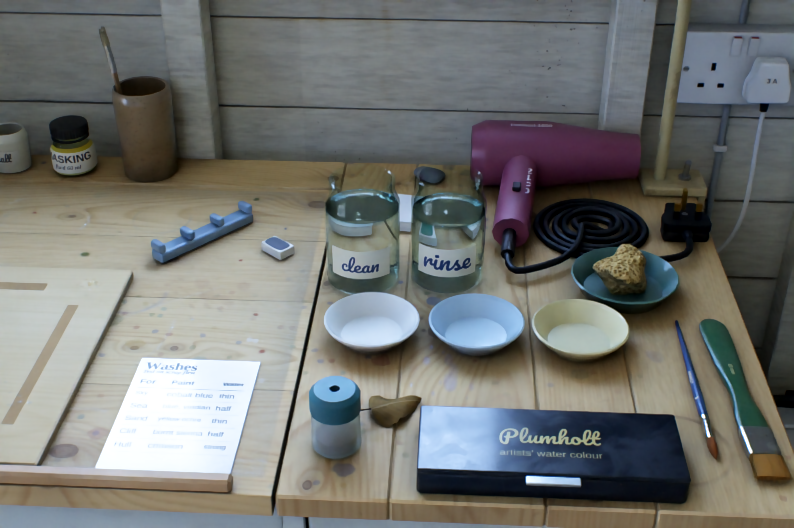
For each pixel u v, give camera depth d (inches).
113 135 51.95
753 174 48.85
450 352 37.31
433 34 48.32
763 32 46.20
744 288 54.47
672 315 39.22
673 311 39.44
